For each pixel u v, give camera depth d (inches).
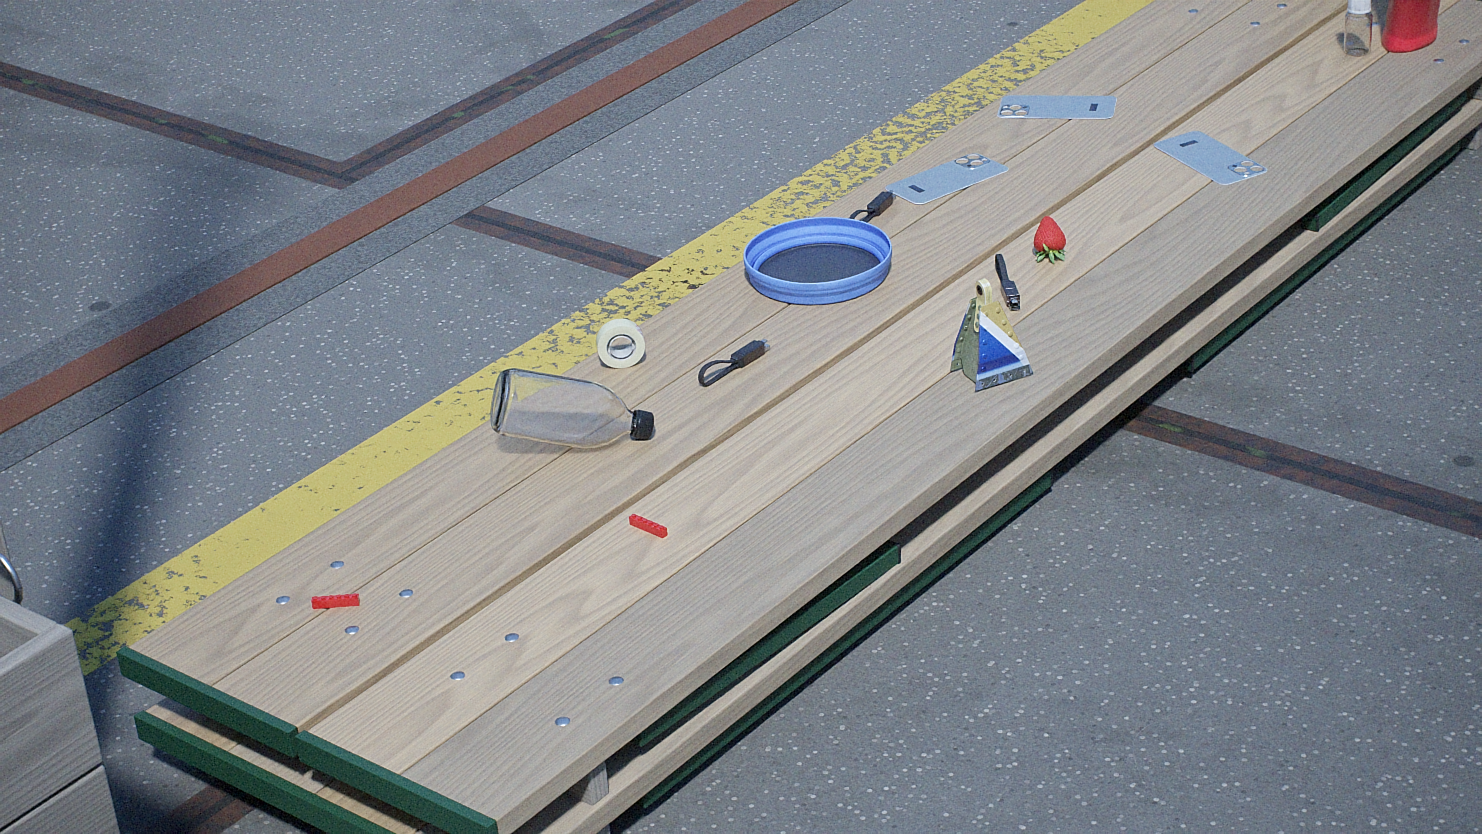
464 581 111.35
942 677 113.57
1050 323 126.58
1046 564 120.29
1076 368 122.76
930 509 119.18
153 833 108.43
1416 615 114.89
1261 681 111.70
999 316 120.82
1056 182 139.48
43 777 90.02
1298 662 112.64
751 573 110.29
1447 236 144.38
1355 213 141.70
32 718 88.97
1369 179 142.50
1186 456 127.23
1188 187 137.85
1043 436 123.80
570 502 116.05
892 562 115.20
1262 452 127.04
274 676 106.49
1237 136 142.63
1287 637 114.21
